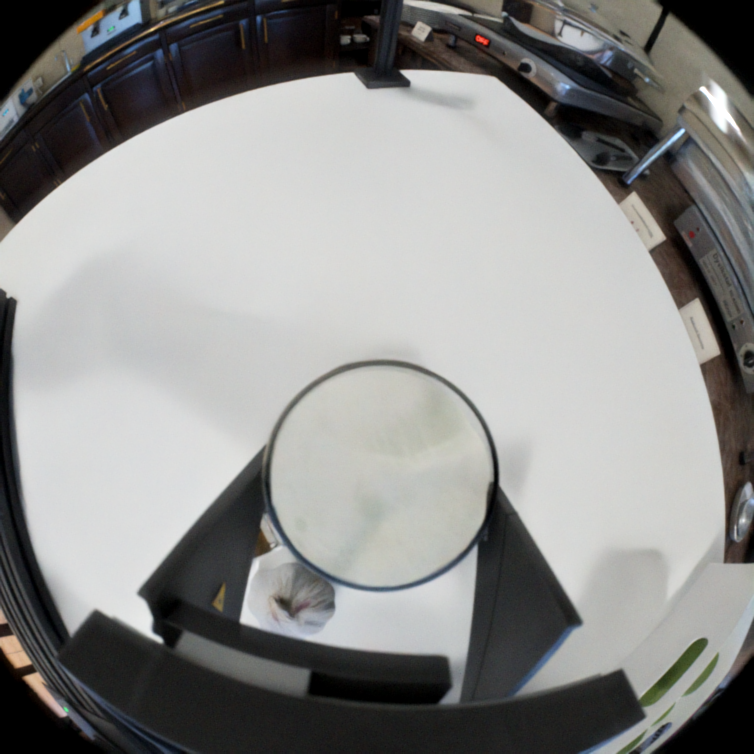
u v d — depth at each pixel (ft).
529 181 0.962
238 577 0.271
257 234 0.806
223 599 0.227
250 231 0.807
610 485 0.715
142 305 0.729
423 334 0.770
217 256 0.780
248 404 0.695
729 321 1.083
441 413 0.368
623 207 1.278
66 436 0.616
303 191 0.855
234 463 0.660
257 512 0.326
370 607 0.605
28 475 0.556
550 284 0.847
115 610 0.509
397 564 0.317
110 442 0.634
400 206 0.865
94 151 3.534
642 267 0.931
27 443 0.582
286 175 0.870
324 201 0.850
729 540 0.915
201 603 0.184
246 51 3.437
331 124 0.956
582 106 1.290
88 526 0.565
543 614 0.184
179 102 3.834
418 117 1.007
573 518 0.687
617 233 0.957
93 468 0.609
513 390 0.756
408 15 1.866
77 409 0.639
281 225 0.818
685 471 0.745
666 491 0.722
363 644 0.578
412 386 0.374
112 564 0.550
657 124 1.387
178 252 0.776
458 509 0.335
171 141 0.908
